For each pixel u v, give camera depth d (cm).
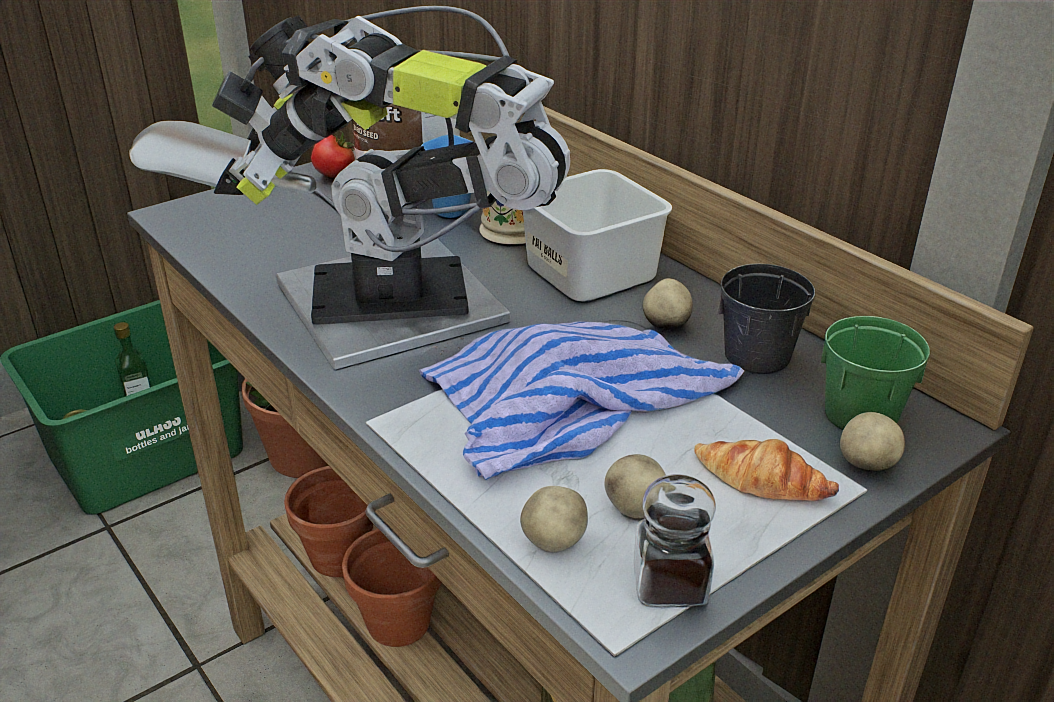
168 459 224.5
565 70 155.2
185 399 162.5
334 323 119.0
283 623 167.3
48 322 246.9
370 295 120.3
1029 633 123.0
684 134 139.2
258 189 114.4
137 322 239.0
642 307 125.0
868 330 106.7
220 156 125.5
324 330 117.7
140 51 232.6
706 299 126.7
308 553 173.9
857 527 93.3
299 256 135.5
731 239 125.2
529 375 104.5
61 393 234.2
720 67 130.9
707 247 129.0
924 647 122.6
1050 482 113.2
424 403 108.1
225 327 134.2
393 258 117.3
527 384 104.2
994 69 98.9
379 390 110.7
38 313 244.2
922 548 114.0
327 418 114.9
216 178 124.4
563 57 154.4
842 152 121.0
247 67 245.7
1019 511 118.9
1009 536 121.2
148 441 218.3
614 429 102.5
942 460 101.2
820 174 124.2
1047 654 122.5
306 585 174.2
